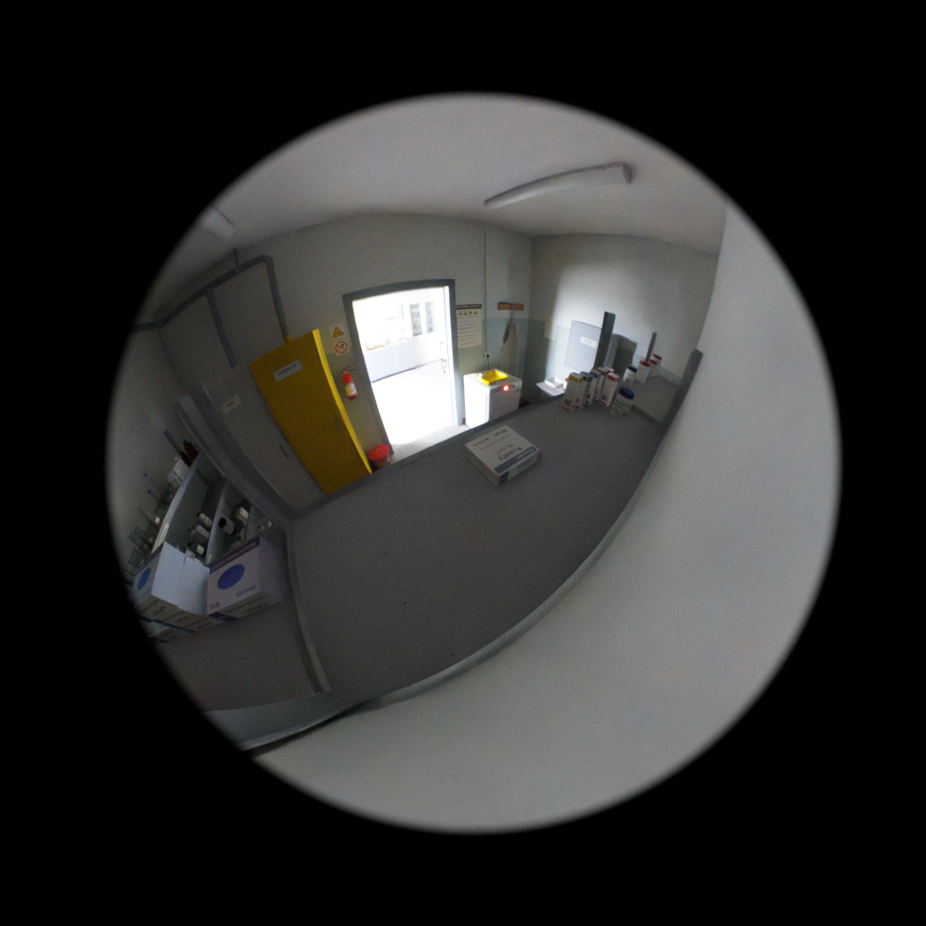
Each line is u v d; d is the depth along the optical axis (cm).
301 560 27.0
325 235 67.8
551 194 54.7
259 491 24.3
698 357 31.7
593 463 44.3
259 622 15.5
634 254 87.6
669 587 5.0
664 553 7.9
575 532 32.4
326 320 127.3
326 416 146.2
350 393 181.2
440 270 154.2
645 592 6.7
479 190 61.1
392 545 31.5
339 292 116.9
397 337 478.9
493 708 5.5
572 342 199.3
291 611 18.7
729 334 9.0
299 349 99.1
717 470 6.4
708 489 6.7
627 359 170.5
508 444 43.1
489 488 40.1
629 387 82.5
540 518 35.0
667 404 74.1
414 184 46.3
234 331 67.2
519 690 6.4
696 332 84.8
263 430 109.3
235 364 78.8
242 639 11.1
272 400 104.1
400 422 332.6
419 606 24.5
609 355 172.5
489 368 285.0
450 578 27.9
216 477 91.0
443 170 35.3
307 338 98.4
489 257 164.9
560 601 22.2
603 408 63.6
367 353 408.8
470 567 29.2
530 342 283.2
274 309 85.5
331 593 23.9
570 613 14.3
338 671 14.7
